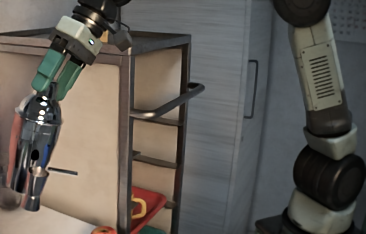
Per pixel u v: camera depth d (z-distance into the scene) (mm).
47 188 1033
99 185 936
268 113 2058
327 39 583
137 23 1697
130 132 852
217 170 1631
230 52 1512
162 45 938
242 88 1515
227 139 1583
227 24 1496
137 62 1191
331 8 1781
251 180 2020
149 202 1205
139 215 1069
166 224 1247
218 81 1559
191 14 1565
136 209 1161
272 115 2048
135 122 1234
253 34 1537
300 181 712
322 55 593
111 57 831
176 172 1192
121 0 684
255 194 2175
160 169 1219
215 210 1668
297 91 1955
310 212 686
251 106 1686
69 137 955
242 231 2080
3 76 1039
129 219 908
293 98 1973
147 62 1174
